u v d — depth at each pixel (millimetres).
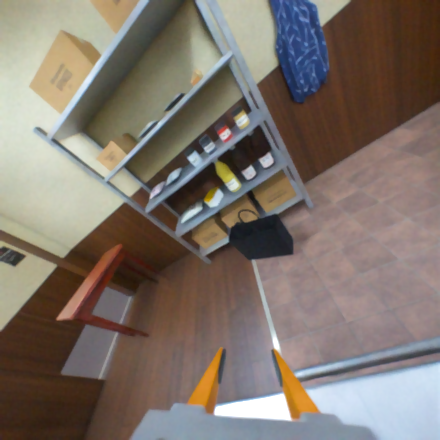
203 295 1630
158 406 1216
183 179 1285
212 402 94
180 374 1267
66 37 824
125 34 803
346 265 1049
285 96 1290
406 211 1034
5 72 1110
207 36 1072
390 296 846
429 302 758
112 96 1222
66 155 1102
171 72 1164
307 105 1335
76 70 896
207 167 1584
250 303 1281
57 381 1479
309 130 1447
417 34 1130
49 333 2482
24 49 1054
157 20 915
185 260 2222
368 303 879
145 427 57
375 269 949
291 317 1055
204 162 1218
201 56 1126
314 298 1043
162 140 1419
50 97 956
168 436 54
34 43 1041
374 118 1424
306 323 988
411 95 1340
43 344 2382
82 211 1781
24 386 1334
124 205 1771
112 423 1359
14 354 2147
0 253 2497
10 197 1635
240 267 1567
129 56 985
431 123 1301
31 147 1386
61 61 872
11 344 2168
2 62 1082
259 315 1183
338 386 209
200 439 53
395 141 1397
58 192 1636
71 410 1460
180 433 55
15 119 1266
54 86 929
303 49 1092
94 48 1017
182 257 2317
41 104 1223
